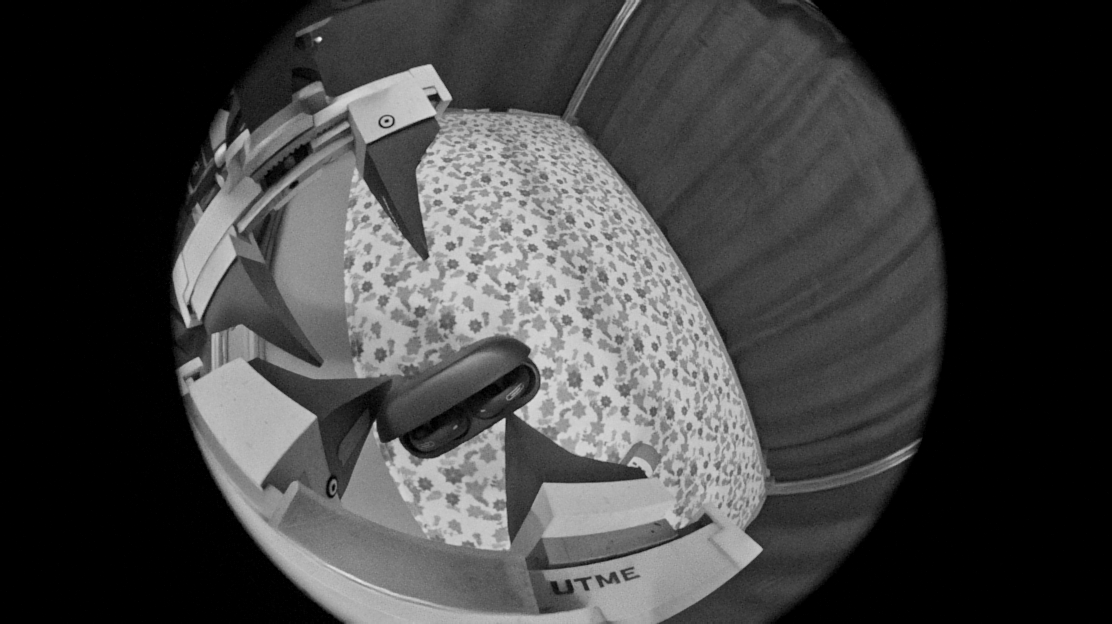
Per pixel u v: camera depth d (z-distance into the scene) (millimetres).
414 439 81
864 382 168
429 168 390
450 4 202
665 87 409
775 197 314
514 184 447
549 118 662
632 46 410
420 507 176
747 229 385
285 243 217
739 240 406
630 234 507
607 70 507
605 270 430
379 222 307
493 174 440
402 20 186
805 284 304
